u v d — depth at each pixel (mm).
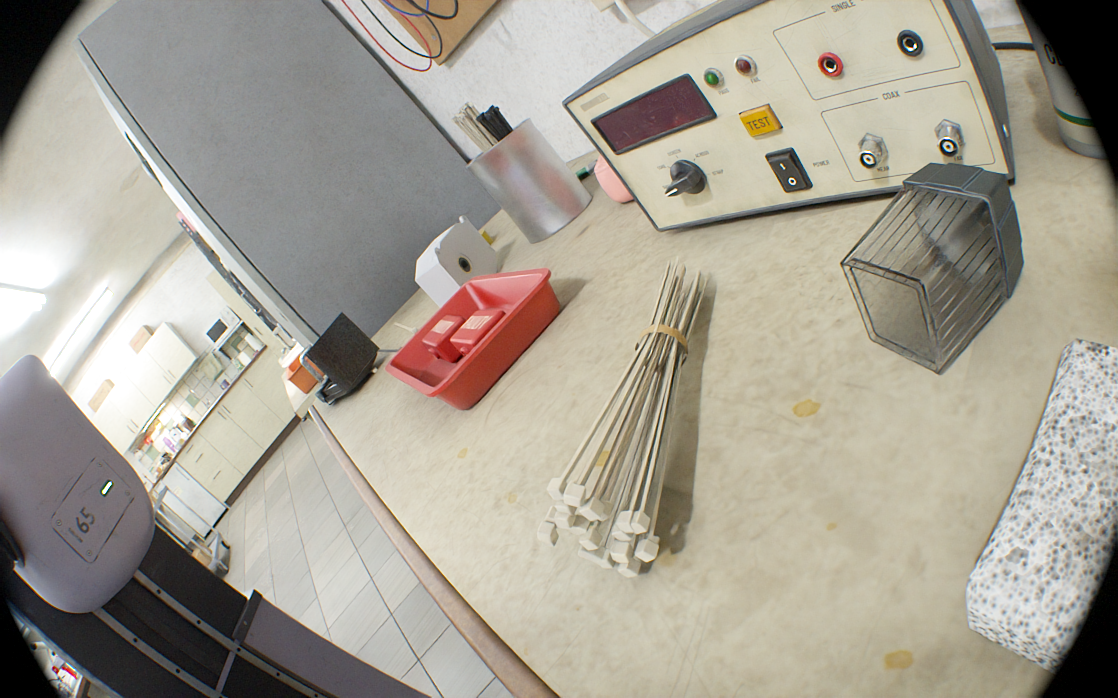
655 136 272
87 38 536
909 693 77
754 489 154
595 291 348
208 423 5040
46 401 291
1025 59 186
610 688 131
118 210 3031
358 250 887
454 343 381
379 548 2275
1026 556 63
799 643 107
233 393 5186
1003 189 109
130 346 4736
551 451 244
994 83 145
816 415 157
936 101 148
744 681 108
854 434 141
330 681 571
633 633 142
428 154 936
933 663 78
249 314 5234
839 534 122
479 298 474
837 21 153
